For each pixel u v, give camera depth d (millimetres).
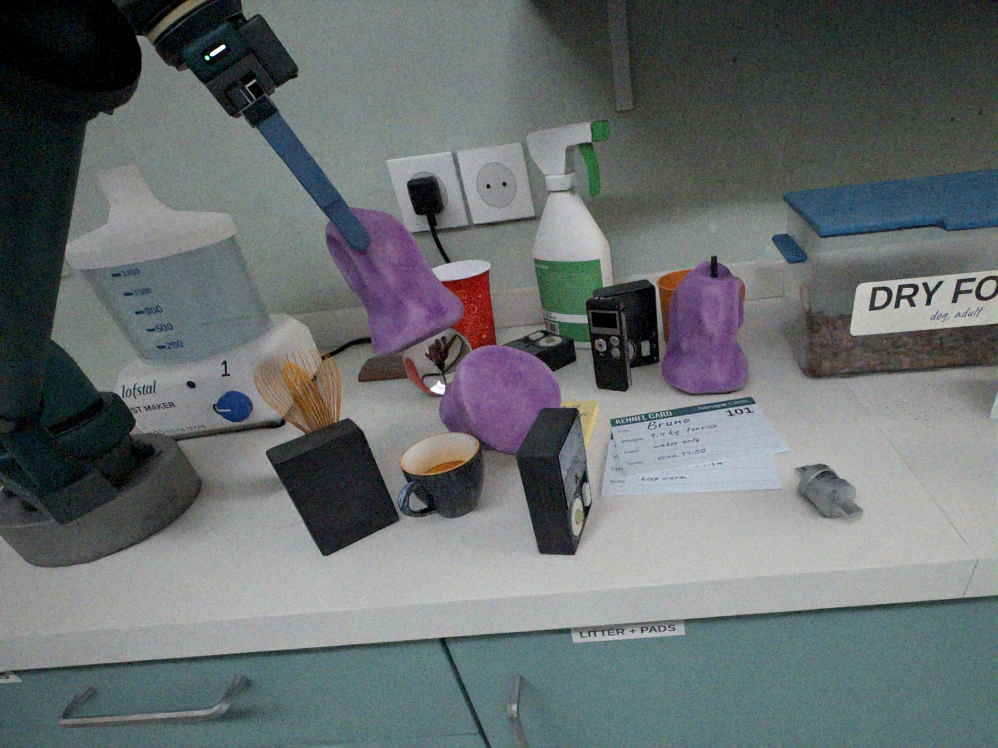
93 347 874
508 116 698
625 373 619
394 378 732
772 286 805
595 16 642
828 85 680
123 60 187
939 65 669
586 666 485
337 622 420
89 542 484
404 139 712
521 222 769
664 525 446
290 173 734
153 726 538
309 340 727
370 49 659
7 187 206
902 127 705
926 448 487
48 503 407
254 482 569
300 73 673
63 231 236
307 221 768
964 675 492
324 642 433
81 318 847
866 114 697
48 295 268
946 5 637
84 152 720
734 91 683
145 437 569
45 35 162
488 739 552
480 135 710
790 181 740
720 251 791
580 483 443
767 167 731
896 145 716
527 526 464
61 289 822
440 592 415
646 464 509
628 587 399
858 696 511
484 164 720
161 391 606
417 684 500
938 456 476
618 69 662
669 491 477
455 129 706
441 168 722
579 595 403
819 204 578
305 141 713
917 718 531
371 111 695
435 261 799
